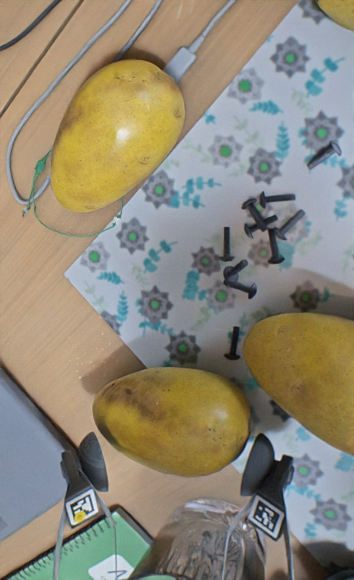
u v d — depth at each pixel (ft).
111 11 1.021
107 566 1.151
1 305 1.292
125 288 1.082
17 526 1.286
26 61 1.162
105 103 0.837
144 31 0.985
